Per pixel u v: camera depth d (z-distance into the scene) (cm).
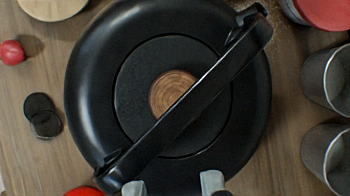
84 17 42.2
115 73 33.9
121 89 34.2
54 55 42.1
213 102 35.4
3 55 39.3
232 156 35.9
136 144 27.4
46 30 41.8
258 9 35.7
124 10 33.9
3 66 41.5
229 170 36.3
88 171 43.6
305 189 47.2
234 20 35.3
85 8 42.1
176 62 34.7
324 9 38.5
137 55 34.2
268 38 28.3
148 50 34.3
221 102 35.5
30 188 42.9
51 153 42.9
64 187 43.4
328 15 38.6
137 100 34.5
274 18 45.0
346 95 45.1
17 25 41.3
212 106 35.4
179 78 32.7
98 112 34.0
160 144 27.5
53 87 42.4
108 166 33.8
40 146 42.7
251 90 35.7
